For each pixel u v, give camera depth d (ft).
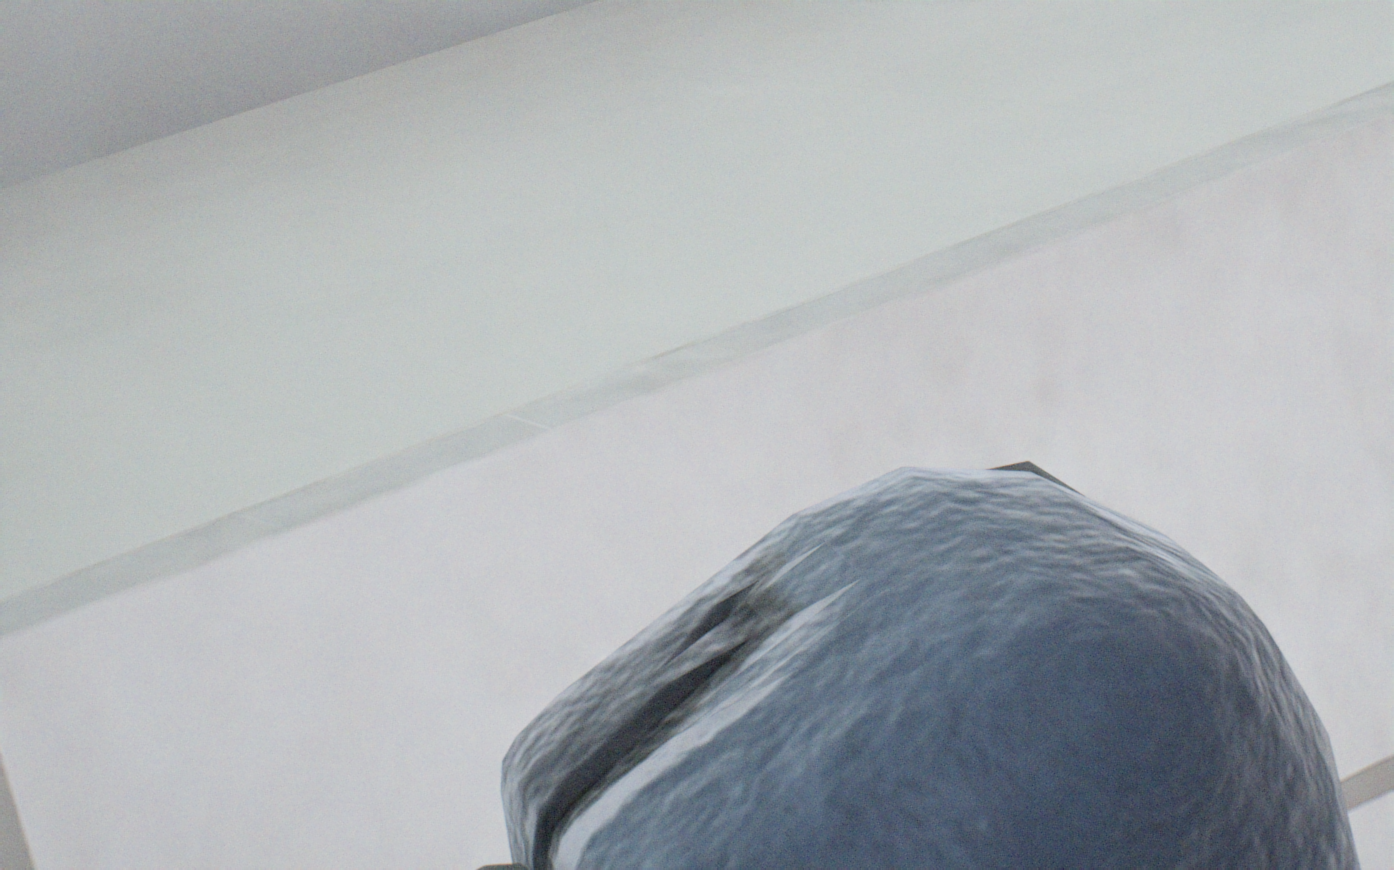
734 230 0.923
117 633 0.726
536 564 0.773
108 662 0.726
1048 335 0.836
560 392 0.804
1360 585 0.888
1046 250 0.835
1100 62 1.029
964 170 0.931
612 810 0.261
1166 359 0.854
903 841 0.248
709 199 0.968
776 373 0.800
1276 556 0.874
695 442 0.791
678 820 0.256
